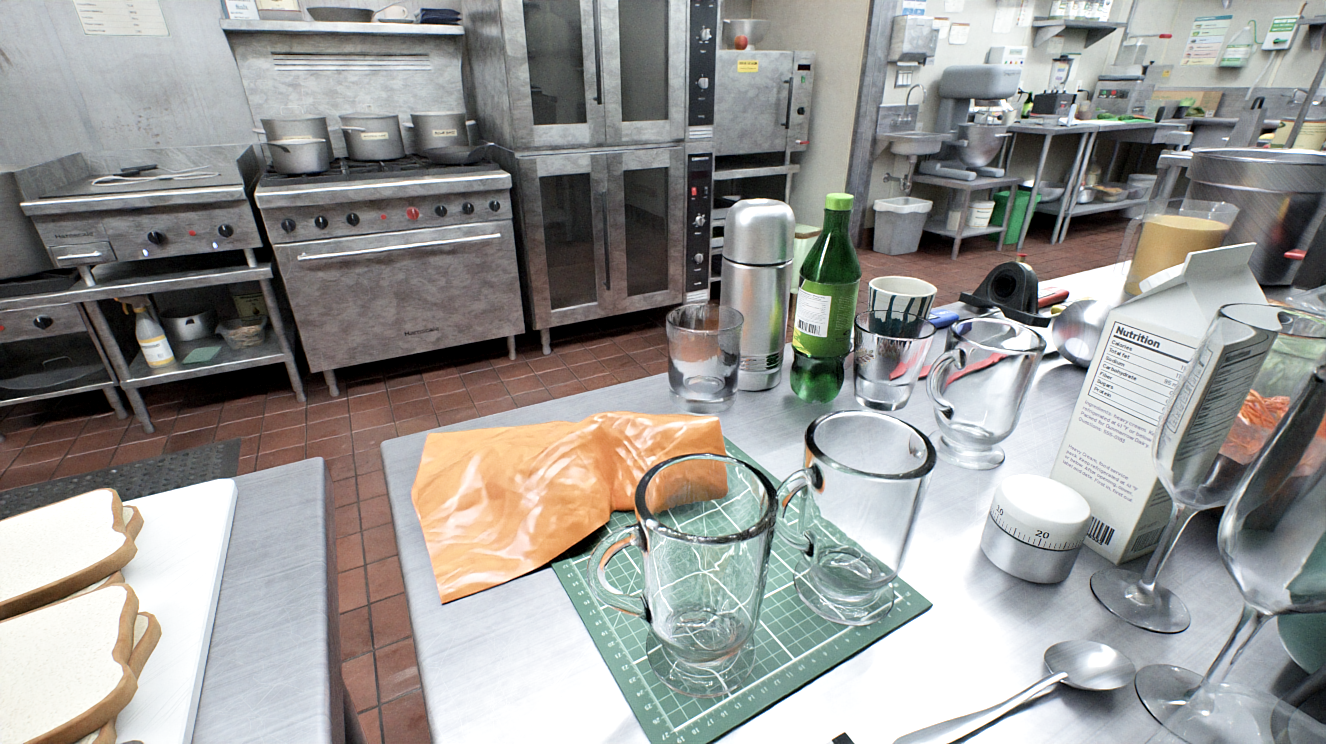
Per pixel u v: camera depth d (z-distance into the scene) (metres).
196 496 0.512
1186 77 5.498
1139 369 0.411
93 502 0.465
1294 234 0.984
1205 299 0.377
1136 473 0.425
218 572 0.439
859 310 3.491
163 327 2.691
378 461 2.144
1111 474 0.441
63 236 1.957
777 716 0.346
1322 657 0.342
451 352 2.992
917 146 4.166
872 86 2.969
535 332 3.221
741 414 0.656
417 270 2.457
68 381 2.334
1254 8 5.011
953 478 0.549
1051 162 5.484
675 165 2.780
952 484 0.541
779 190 3.680
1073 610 0.414
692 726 0.338
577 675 0.371
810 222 3.494
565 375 2.753
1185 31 5.435
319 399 2.561
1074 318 0.722
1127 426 0.425
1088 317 0.709
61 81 2.349
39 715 0.309
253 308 2.644
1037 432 0.619
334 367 2.457
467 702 0.355
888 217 4.452
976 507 0.512
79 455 2.189
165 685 0.352
